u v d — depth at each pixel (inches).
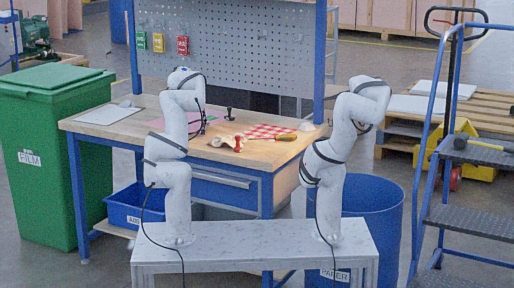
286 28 129.12
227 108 133.40
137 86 150.16
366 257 98.75
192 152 120.12
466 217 120.80
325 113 215.99
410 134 192.36
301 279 138.70
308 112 237.89
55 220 146.96
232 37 135.35
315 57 127.59
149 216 140.86
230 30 135.09
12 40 271.41
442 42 114.13
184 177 97.68
